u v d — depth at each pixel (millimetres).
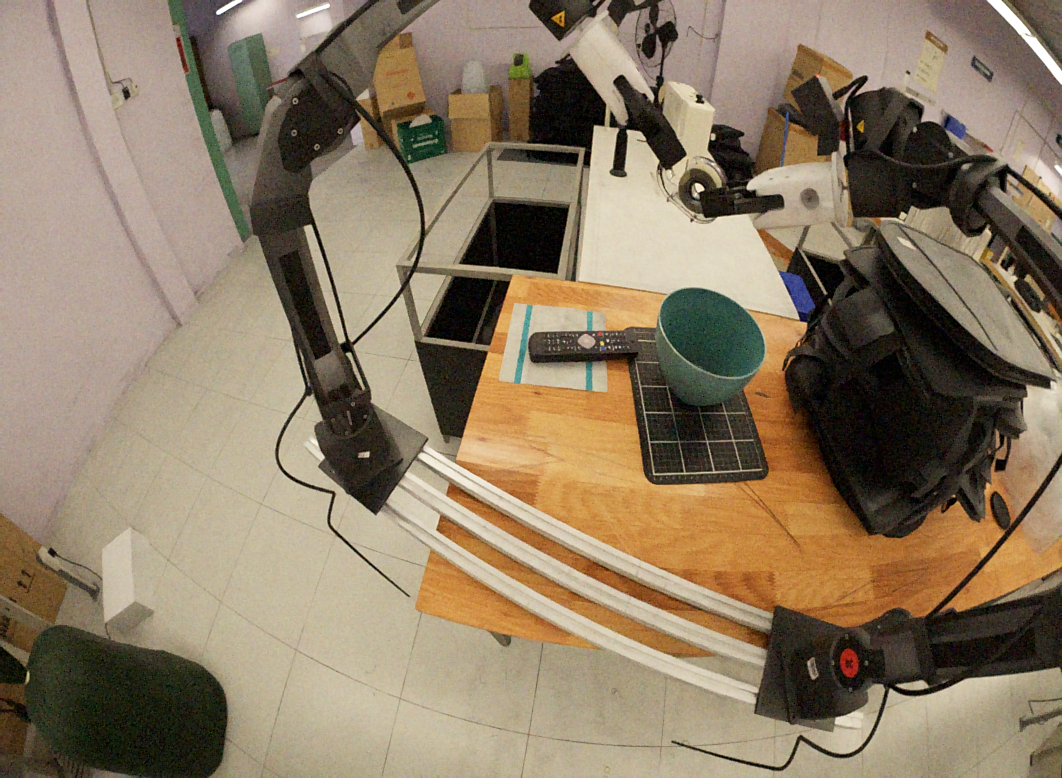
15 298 670
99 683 316
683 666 333
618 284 790
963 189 136
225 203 2187
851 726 242
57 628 303
